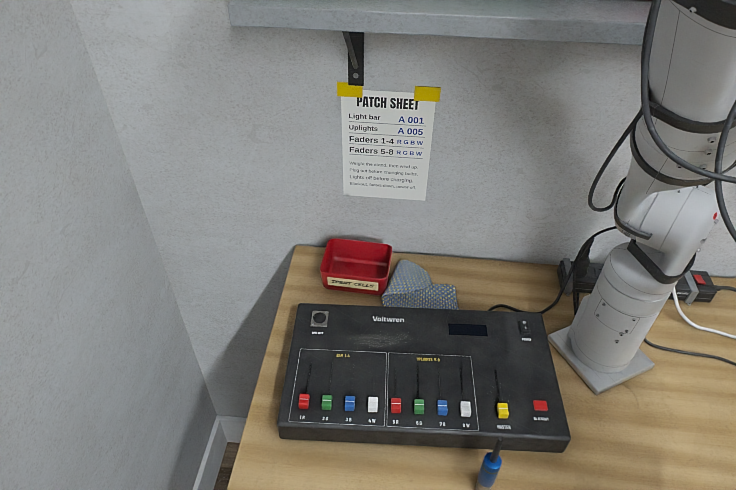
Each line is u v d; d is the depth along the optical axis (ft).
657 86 1.415
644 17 1.704
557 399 2.535
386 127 2.911
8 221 2.320
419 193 3.192
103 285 3.101
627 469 2.465
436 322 2.858
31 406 2.558
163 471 4.130
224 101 2.908
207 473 5.011
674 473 2.453
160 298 3.854
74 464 2.946
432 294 3.179
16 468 2.486
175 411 4.274
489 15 1.708
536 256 3.447
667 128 1.495
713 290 3.121
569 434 2.413
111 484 3.360
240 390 4.938
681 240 2.117
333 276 3.121
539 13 1.722
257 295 3.990
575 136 2.840
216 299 4.071
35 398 2.582
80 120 2.771
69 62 2.648
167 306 3.981
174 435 4.290
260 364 4.613
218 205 3.423
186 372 4.441
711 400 2.721
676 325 3.060
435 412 2.483
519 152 2.940
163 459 4.114
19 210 2.381
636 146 1.743
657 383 2.789
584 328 2.740
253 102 2.895
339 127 2.946
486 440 2.436
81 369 2.945
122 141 3.158
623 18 1.697
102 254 3.066
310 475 2.436
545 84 2.663
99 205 3.000
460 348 2.739
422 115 2.841
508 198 3.158
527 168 3.004
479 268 3.372
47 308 2.621
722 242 3.220
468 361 2.684
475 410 2.492
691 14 1.099
